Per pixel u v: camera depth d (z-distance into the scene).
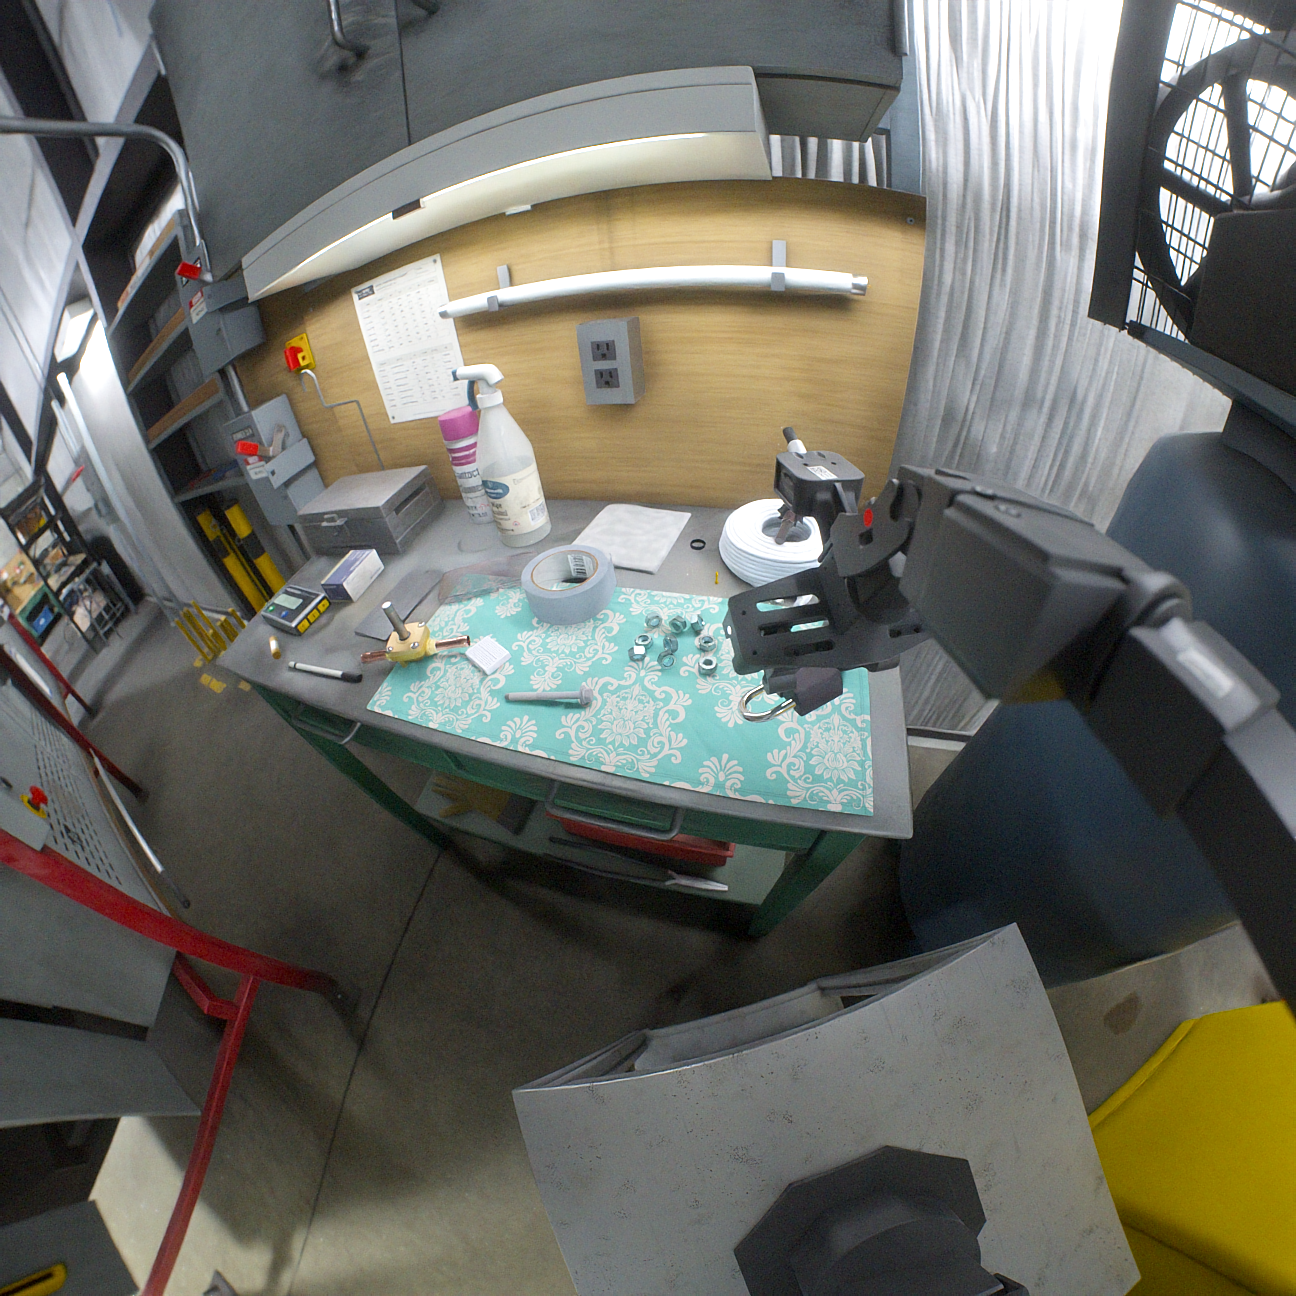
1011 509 0.102
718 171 0.311
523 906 1.104
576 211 0.408
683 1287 0.105
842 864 1.137
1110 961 0.349
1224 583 0.187
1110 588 0.070
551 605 0.517
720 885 0.942
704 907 1.091
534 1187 0.549
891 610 0.221
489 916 1.081
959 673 1.146
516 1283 0.293
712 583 0.584
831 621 0.255
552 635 0.532
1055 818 0.421
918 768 1.315
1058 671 0.083
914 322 0.430
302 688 0.497
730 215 0.388
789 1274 0.105
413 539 0.721
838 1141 0.205
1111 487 0.638
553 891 1.135
